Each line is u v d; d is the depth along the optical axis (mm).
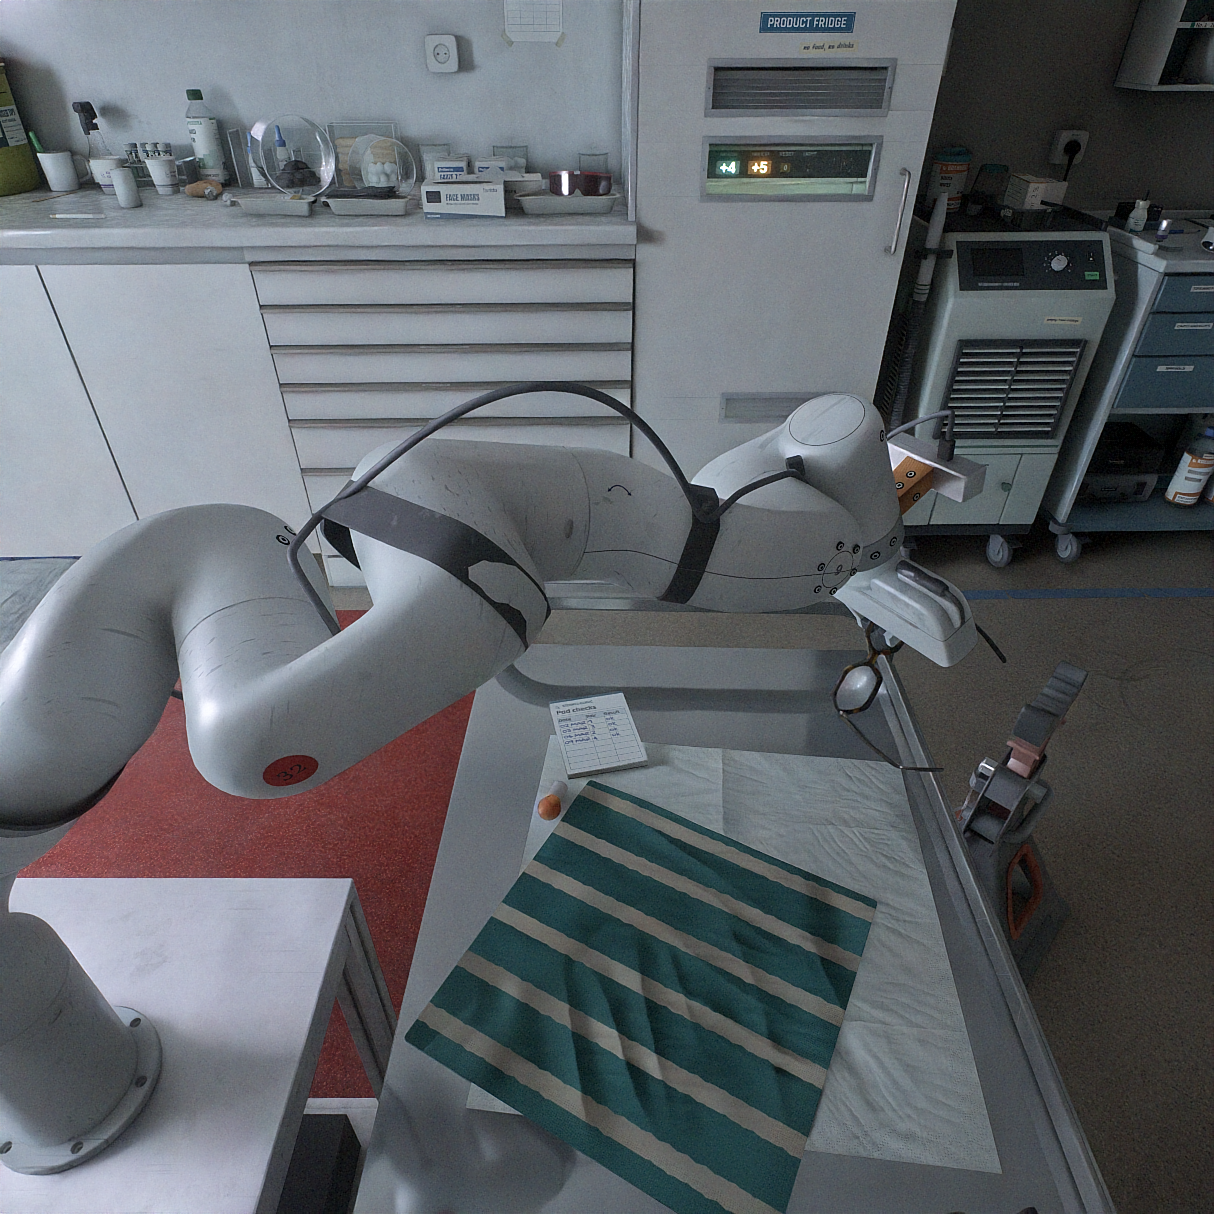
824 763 834
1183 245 2046
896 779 816
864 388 2041
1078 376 2083
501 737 866
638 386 2025
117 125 2155
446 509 394
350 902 809
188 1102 648
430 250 1824
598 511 466
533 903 701
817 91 1654
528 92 2130
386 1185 533
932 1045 604
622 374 1997
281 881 814
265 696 368
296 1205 927
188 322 1899
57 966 564
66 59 2066
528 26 2044
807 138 1704
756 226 1807
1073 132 2203
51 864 1596
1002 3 2058
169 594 430
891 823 769
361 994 879
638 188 1756
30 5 1998
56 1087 582
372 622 368
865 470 567
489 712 897
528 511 442
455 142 2196
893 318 2125
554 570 473
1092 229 2001
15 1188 600
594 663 966
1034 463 2231
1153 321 2013
